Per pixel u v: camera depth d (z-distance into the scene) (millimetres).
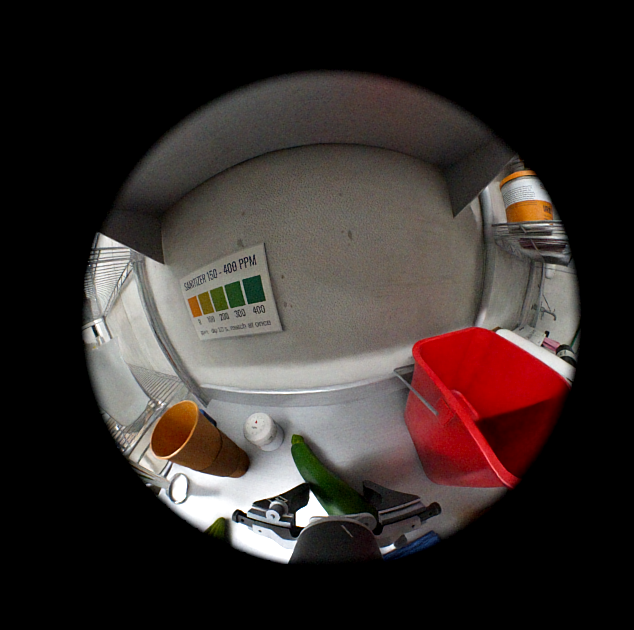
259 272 147
